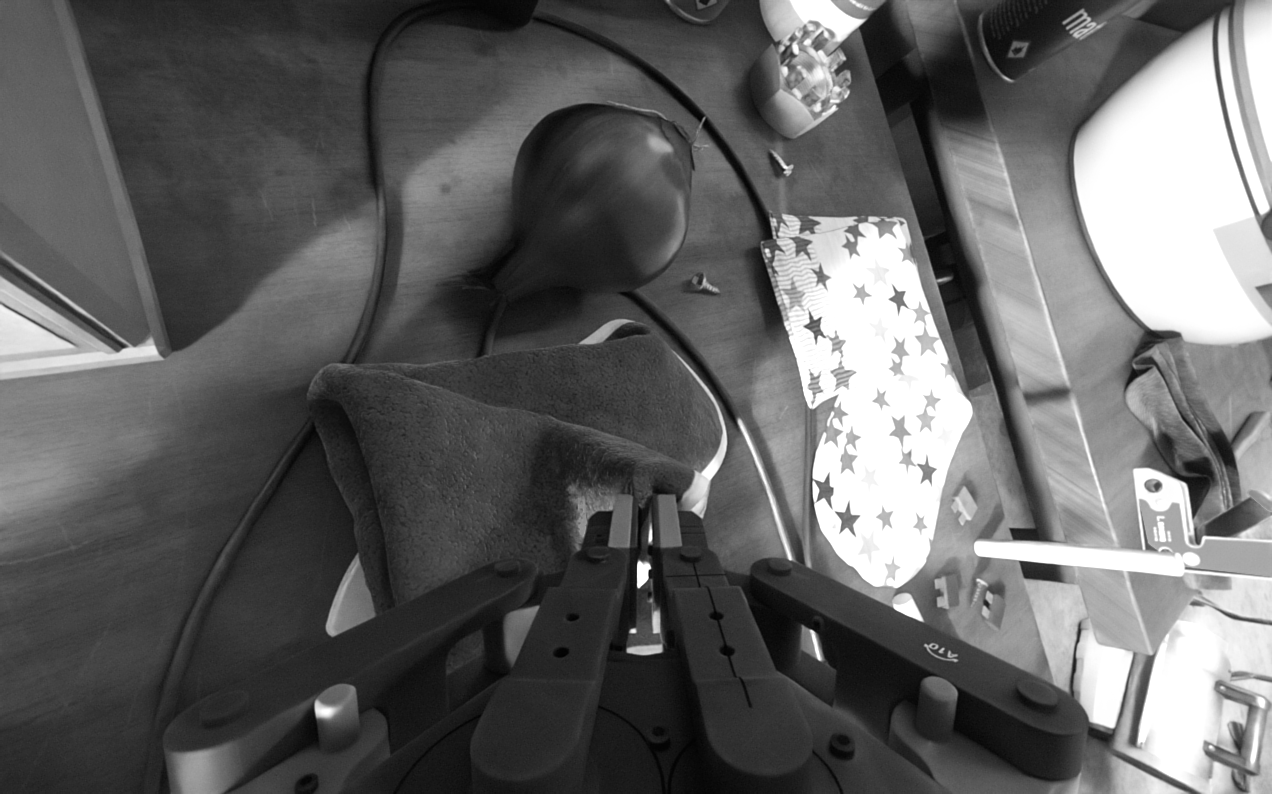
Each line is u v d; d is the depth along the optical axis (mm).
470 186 222
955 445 351
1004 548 341
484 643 112
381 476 155
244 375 175
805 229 316
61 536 150
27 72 120
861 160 358
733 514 264
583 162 177
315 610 175
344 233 196
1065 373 460
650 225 188
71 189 125
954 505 348
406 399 163
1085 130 519
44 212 106
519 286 199
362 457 174
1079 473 470
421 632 93
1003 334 526
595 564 117
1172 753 1703
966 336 1691
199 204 176
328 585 178
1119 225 487
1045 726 75
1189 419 532
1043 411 481
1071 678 1996
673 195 191
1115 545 462
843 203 341
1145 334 557
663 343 233
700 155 287
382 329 198
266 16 194
